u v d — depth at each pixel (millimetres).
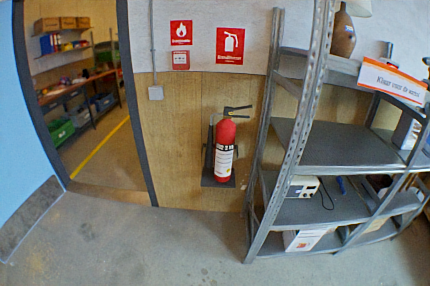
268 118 1091
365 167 642
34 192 1267
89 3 2743
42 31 1649
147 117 1146
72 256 1094
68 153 2309
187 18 813
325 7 358
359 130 957
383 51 746
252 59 909
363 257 1062
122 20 809
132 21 823
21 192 1117
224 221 1523
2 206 890
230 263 1190
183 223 1497
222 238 1378
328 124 1002
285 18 769
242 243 1335
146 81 1015
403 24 590
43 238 1154
